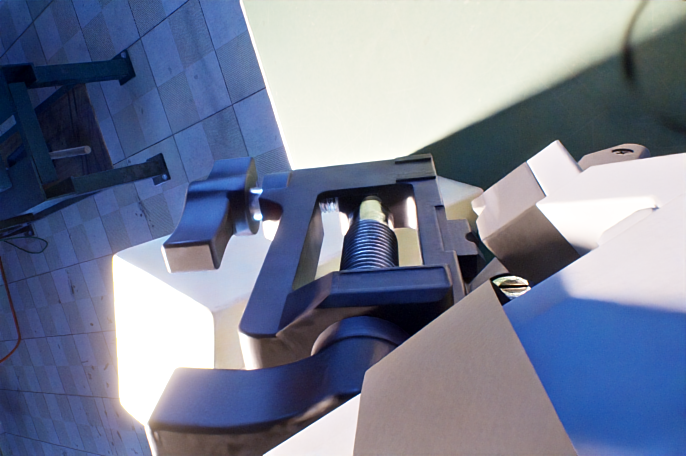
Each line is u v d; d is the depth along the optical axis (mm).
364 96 395
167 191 1982
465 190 350
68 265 2634
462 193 345
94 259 2457
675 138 283
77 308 2688
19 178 1717
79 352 2798
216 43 1636
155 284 233
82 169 2024
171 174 1941
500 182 88
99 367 2695
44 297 2904
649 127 290
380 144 396
